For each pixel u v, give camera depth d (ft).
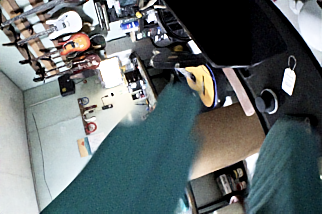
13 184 8.423
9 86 10.792
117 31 9.424
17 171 9.118
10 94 10.671
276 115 1.300
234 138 4.666
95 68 9.830
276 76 1.173
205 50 1.458
